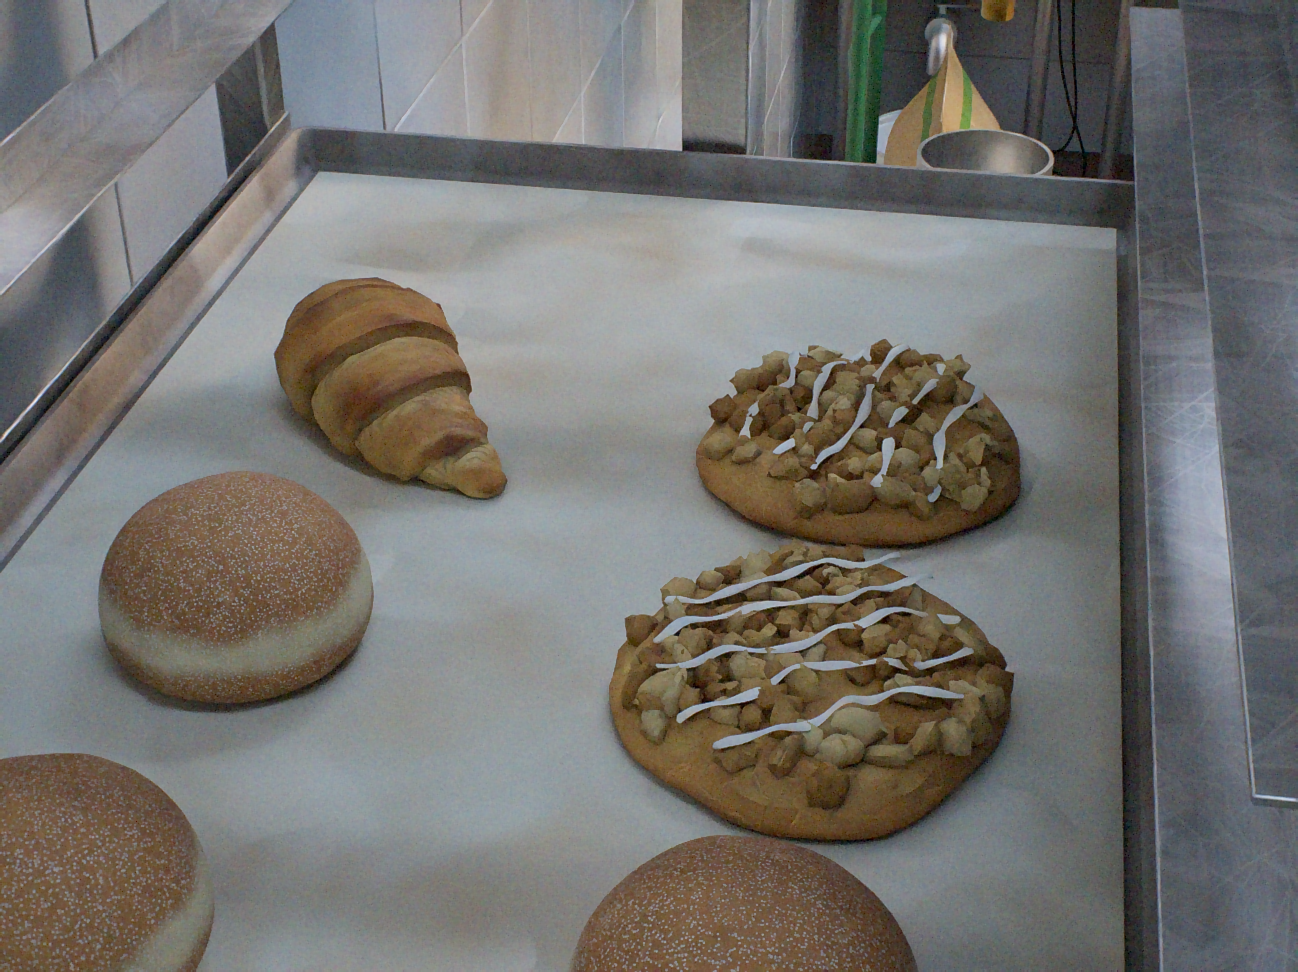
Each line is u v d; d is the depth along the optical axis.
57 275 0.928
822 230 0.887
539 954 0.525
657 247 0.874
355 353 0.715
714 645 0.601
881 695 0.574
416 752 0.593
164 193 1.037
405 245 0.878
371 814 0.571
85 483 0.718
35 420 0.734
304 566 0.601
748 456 0.692
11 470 0.700
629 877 0.488
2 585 0.666
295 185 0.937
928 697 0.575
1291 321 0.421
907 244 0.875
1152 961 0.524
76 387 0.745
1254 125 0.509
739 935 0.455
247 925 0.535
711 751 0.566
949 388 0.720
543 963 0.522
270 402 0.765
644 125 2.366
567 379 0.778
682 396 0.766
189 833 0.516
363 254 0.871
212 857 0.557
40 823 0.488
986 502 0.684
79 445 0.742
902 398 0.723
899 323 0.814
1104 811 0.569
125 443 0.741
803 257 0.865
